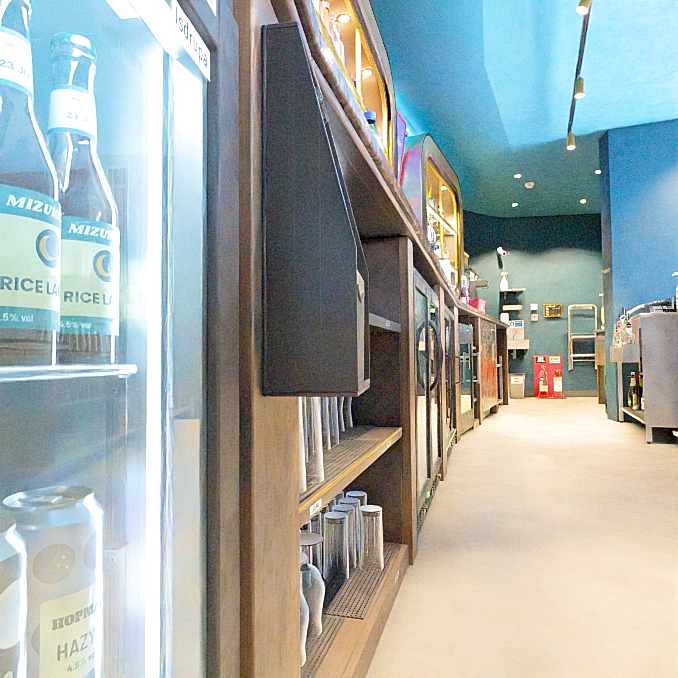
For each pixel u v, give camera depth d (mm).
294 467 611
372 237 1606
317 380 473
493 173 6243
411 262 1633
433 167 5153
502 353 6657
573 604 1282
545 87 4168
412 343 1617
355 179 1085
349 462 1015
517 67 3877
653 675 994
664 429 4315
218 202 379
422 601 1305
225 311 388
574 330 7837
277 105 489
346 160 981
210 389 374
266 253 486
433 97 4532
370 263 1600
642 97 4344
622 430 4280
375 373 1582
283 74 490
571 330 7843
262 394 482
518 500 2218
